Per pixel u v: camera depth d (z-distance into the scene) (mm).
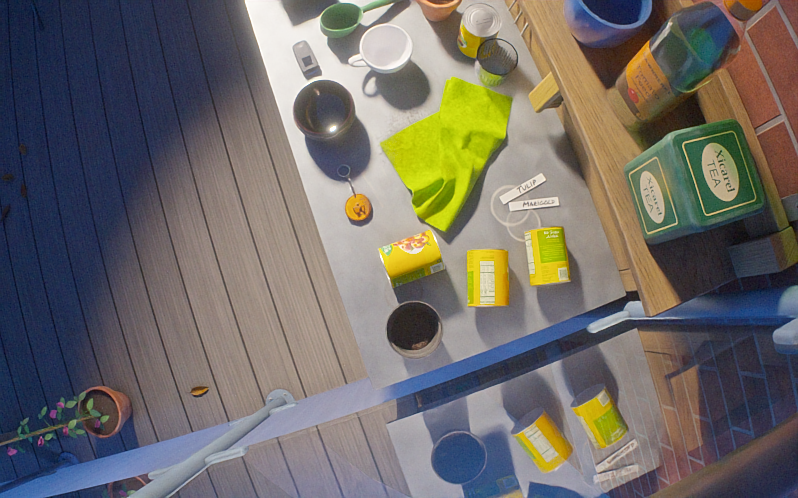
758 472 241
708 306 741
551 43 697
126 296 1964
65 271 1980
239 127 2010
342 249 1092
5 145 2039
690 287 663
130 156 2013
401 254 1012
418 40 1128
